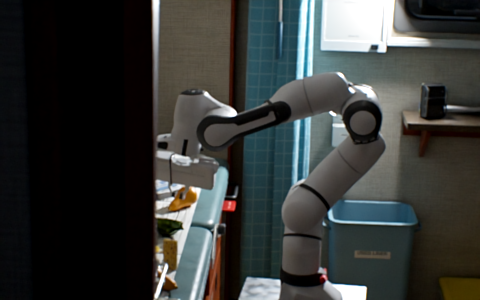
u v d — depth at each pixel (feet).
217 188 11.344
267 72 12.278
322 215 9.055
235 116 8.693
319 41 13.002
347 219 13.517
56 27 3.243
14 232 3.472
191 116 8.944
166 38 12.767
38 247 3.440
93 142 3.514
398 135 13.283
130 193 3.525
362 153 8.893
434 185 13.442
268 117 8.688
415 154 13.341
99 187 3.633
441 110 12.768
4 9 3.263
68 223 3.541
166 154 9.261
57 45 3.267
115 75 3.569
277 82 12.182
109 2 3.420
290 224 8.951
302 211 8.894
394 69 13.048
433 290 13.850
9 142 3.385
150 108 3.438
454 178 13.401
